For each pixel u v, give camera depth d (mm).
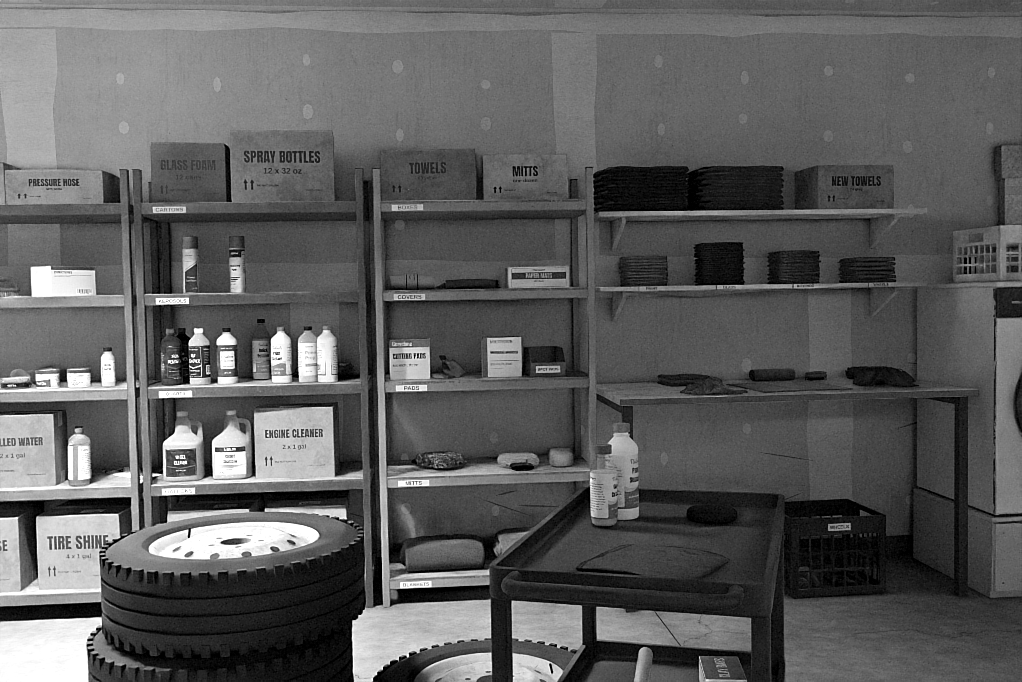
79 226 4475
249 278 4553
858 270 4572
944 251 4853
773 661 2116
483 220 4640
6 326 4465
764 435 4810
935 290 4608
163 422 4520
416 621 4022
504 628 1600
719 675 1988
